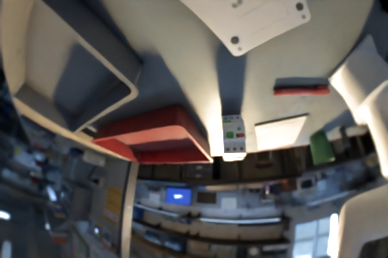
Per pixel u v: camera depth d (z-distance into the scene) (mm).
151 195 2696
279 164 1847
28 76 132
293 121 254
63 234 588
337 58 87
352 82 78
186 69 178
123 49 131
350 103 96
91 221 535
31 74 132
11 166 1178
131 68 142
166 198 2321
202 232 1894
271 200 1543
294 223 1284
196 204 2199
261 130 312
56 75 160
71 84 191
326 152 247
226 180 1566
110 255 421
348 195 833
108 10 87
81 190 616
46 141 461
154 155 527
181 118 237
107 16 94
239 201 1900
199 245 1603
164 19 109
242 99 225
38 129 322
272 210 1575
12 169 1194
